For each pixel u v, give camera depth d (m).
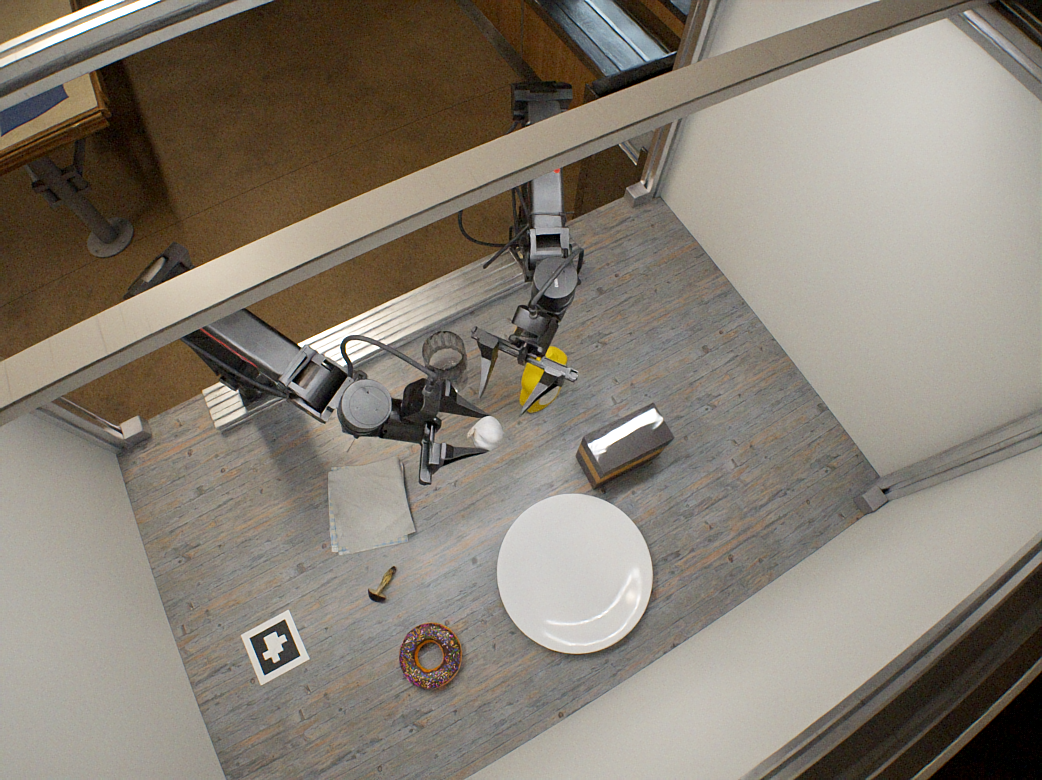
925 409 0.915
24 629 0.638
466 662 0.958
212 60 2.807
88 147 2.582
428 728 0.918
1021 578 0.319
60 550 0.781
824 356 1.086
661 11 1.721
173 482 1.065
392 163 2.542
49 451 0.870
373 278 2.312
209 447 1.093
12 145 1.614
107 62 0.523
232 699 0.926
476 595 1.000
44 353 0.345
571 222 1.305
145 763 0.719
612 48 1.684
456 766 0.896
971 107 0.635
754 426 1.126
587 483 1.079
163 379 2.133
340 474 1.059
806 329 1.098
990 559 0.483
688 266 1.265
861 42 0.479
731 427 1.124
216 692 0.929
